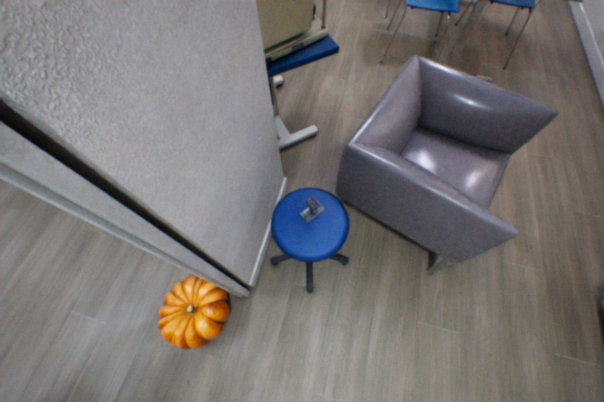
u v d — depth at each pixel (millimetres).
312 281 1474
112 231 506
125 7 395
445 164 1292
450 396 1288
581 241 1621
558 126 2022
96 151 400
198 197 728
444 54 2410
